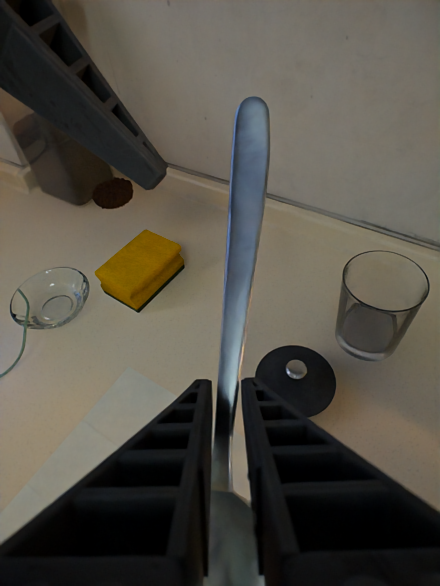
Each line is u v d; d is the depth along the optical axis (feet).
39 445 1.303
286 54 1.398
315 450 0.234
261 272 1.723
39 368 1.502
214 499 0.394
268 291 1.649
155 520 0.194
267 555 0.203
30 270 1.867
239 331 0.385
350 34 1.242
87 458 1.260
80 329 1.608
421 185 1.442
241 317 0.388
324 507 0.191
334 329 1.497
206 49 1.561
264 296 1.634
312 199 1.766
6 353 1.562
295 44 1.358
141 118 2.032
